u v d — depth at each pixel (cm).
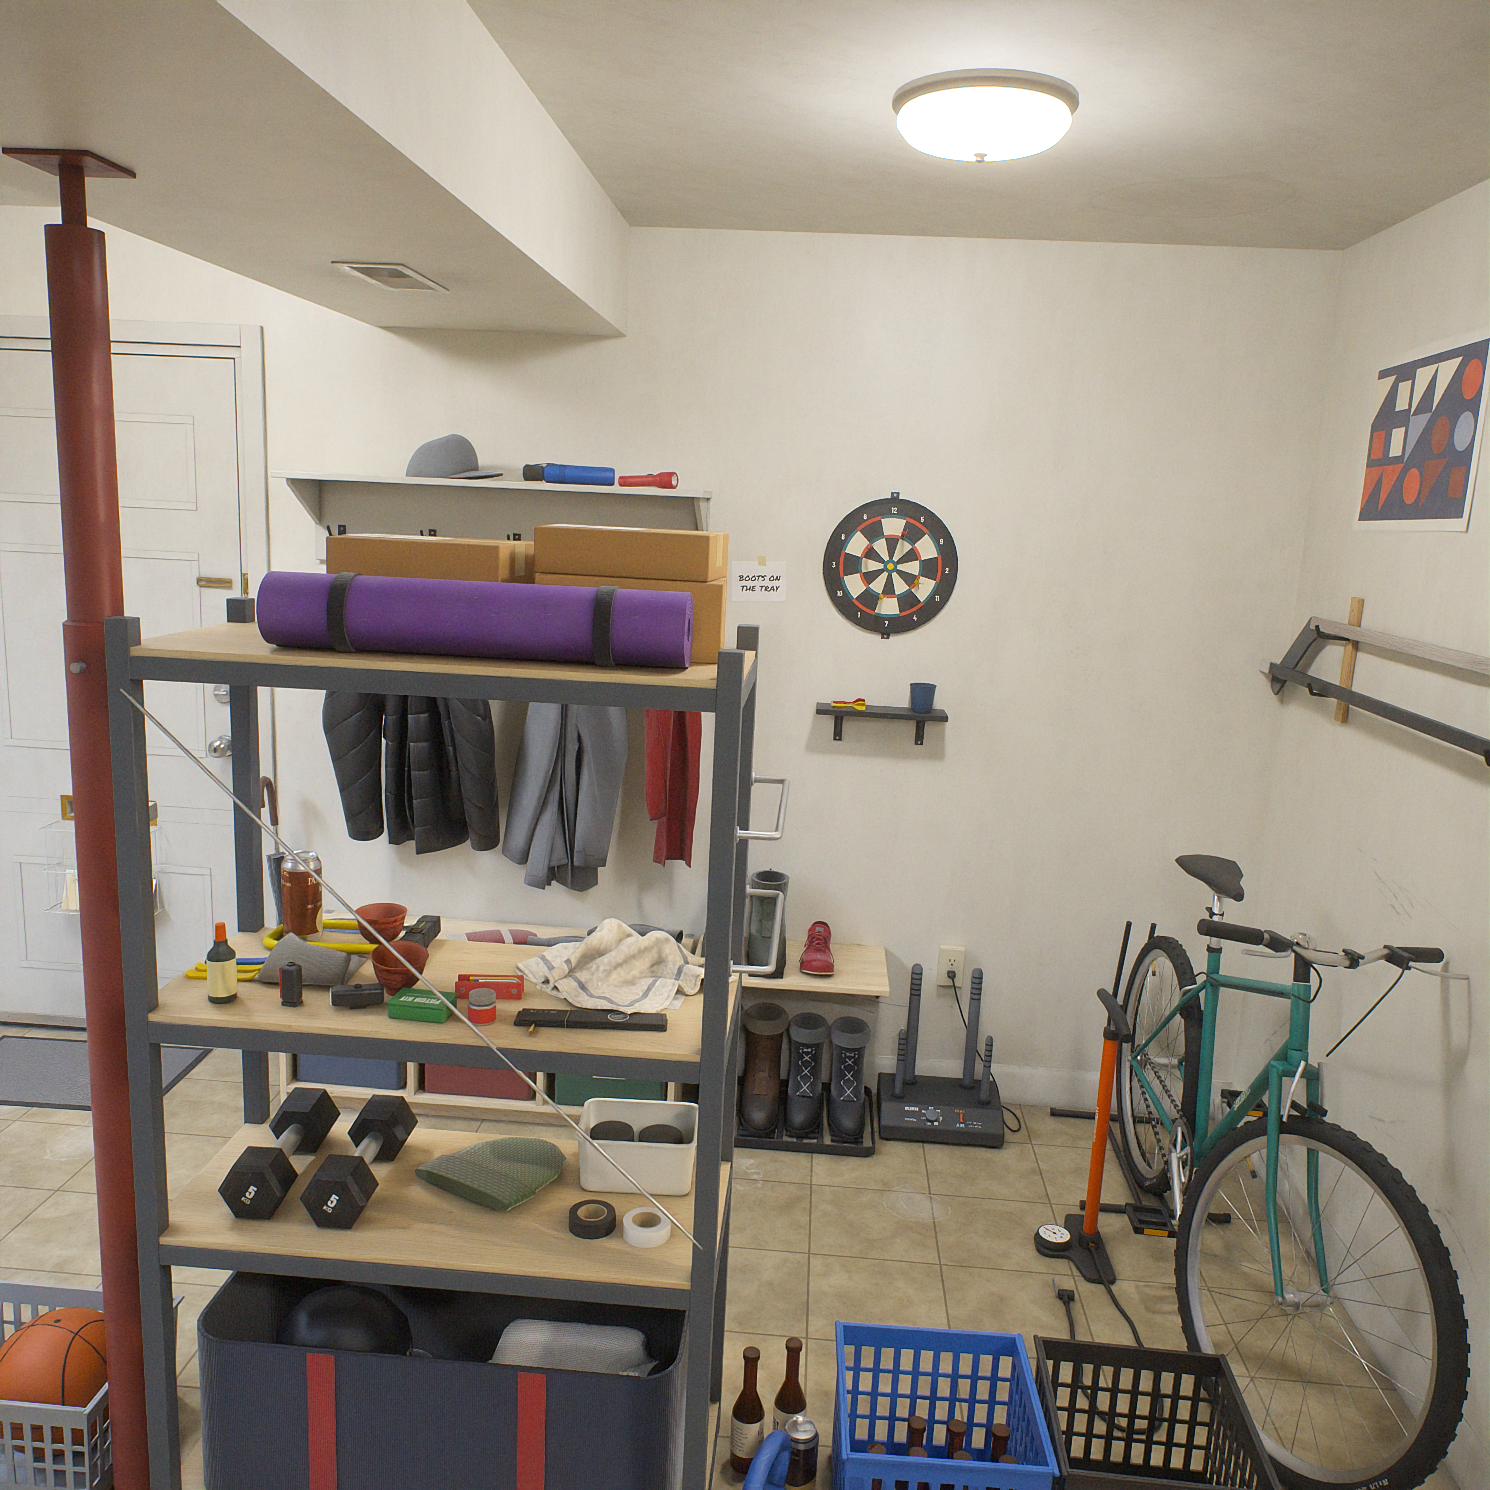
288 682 176.0
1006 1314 275.6
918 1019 359.8
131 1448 209.5
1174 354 331.1
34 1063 369.3
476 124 192.9
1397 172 250.4
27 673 371.2
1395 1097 267.9
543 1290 191.8
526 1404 198.3
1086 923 362.8
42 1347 217.6
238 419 352.2
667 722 344.3
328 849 375.1
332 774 370.5
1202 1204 257.3
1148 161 250.8
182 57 128.6
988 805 358.1
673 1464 203.7
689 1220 206.5
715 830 175.7
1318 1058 308.7
